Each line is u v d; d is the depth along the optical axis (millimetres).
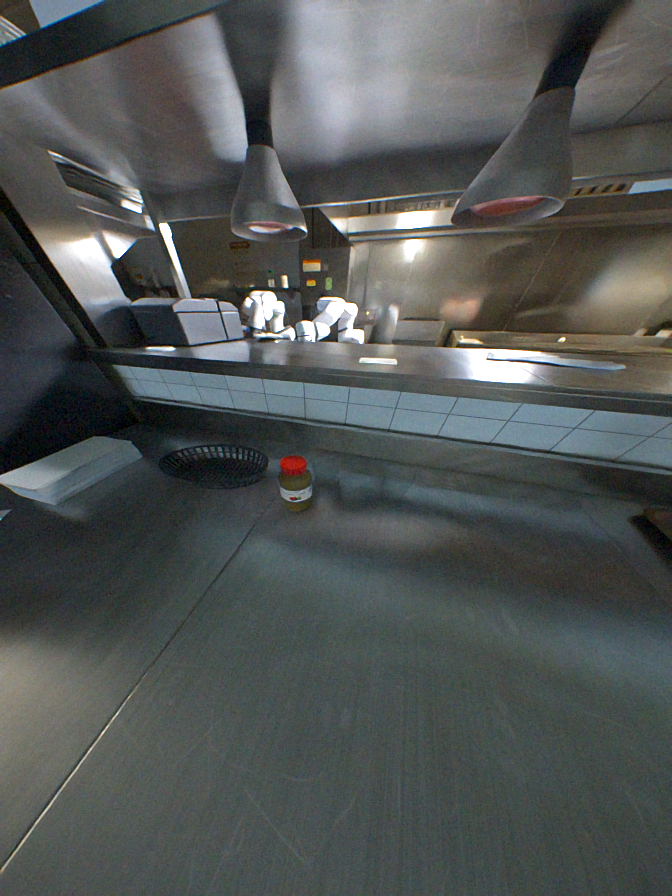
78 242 502
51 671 232
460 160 428
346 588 304
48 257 471
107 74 291
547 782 180
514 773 183
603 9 223
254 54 266
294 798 173
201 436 662
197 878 148
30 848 156
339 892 145
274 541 364
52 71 288
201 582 309
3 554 341
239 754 190
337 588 304
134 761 186
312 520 401
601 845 159
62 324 525
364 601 290
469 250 2210
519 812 169
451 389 377
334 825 164
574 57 261
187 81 299
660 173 388
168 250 657
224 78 294
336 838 160
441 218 2016
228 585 306
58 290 523
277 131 381
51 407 545
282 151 429
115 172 501
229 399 622
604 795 175
